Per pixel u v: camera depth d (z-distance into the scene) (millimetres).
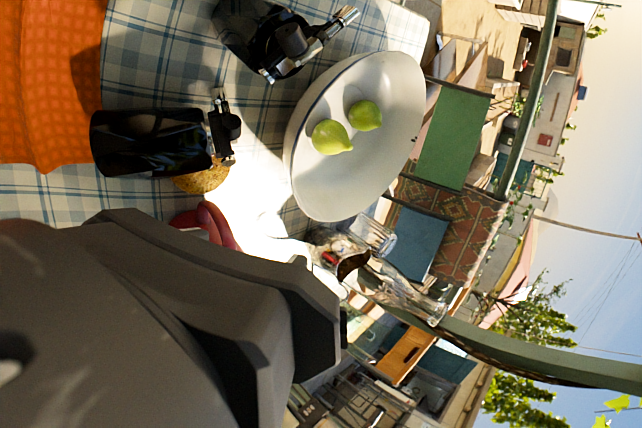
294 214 294
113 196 96
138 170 97
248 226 227
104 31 117
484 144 4874
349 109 374
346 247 289
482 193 832
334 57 344
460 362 2023
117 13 127
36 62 57
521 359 373
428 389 2319
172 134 128
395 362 620
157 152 113
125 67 133
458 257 723
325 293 60
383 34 429
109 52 120
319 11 314
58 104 71
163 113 135
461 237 754
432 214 762
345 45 359
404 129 430
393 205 915
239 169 228
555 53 5832
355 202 322
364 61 364
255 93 248
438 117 864
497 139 6165
